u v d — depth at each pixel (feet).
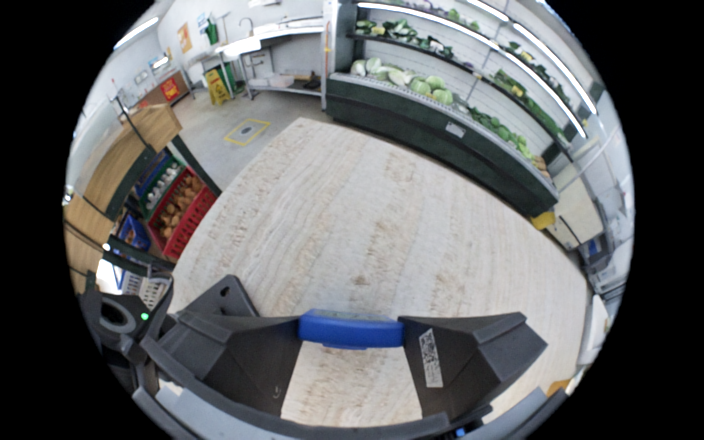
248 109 5.283
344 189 0.635
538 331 0.333
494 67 2.361
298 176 0.650
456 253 0.541
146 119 0.707
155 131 0.910
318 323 0.278
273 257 0.492
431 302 0.455
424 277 0.495
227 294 0.386
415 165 0.734
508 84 2.163
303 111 5.136
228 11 2.486
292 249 0.511
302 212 0.576
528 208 3.317
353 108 3.955
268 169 0.660
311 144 0.748
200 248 0.468
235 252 0.483
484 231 0.595
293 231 0.540
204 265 0.443
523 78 1.948
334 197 0.614
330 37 2.668
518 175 2.911
